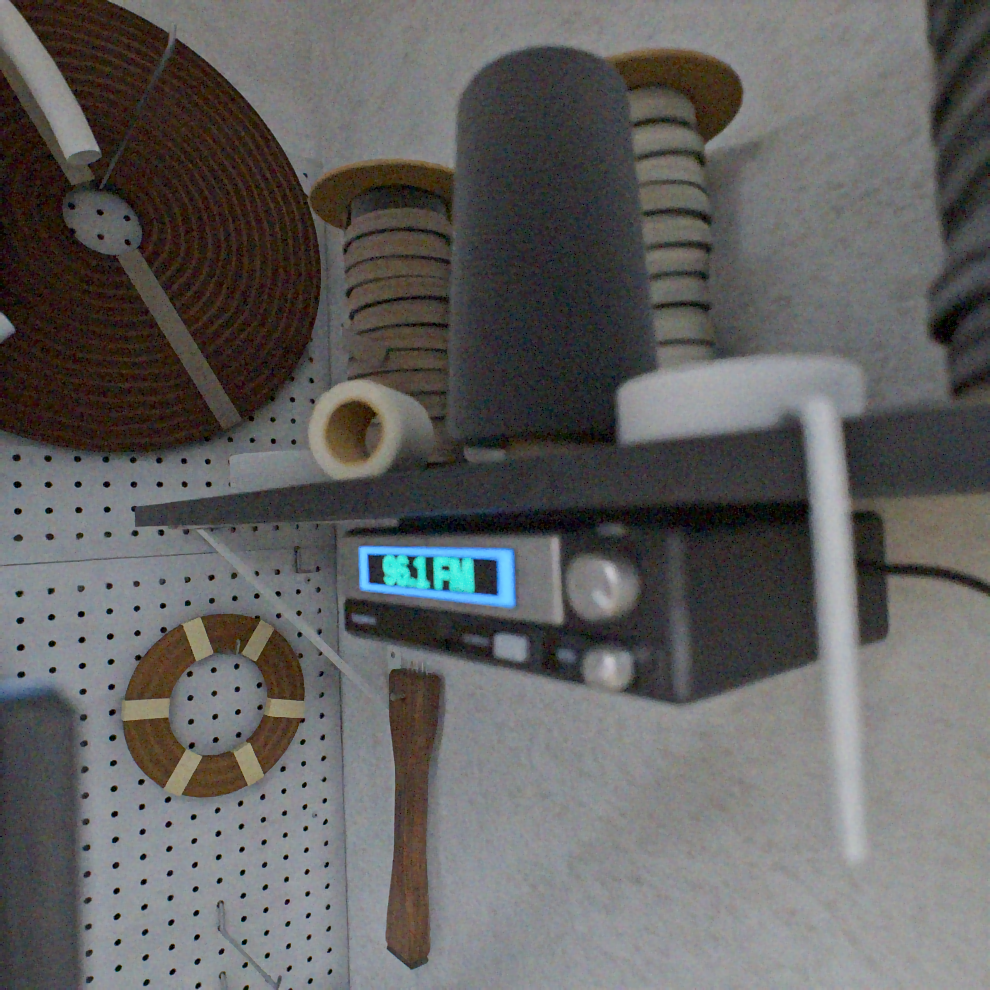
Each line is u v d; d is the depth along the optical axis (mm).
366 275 520
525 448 301
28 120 679
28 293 665
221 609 793
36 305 668
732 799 468
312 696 857
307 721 852
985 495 357
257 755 783
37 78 519
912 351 382
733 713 467
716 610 244
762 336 448
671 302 388
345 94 854
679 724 499
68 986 121
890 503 392
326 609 873
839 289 411
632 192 296
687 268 391
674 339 387
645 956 525
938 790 375
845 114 407
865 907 405
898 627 389
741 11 456
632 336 283
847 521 311
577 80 284
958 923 369
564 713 586
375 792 821
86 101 713
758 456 183
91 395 690
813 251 423
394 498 317
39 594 684
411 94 746
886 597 332
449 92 695
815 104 420
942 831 374
